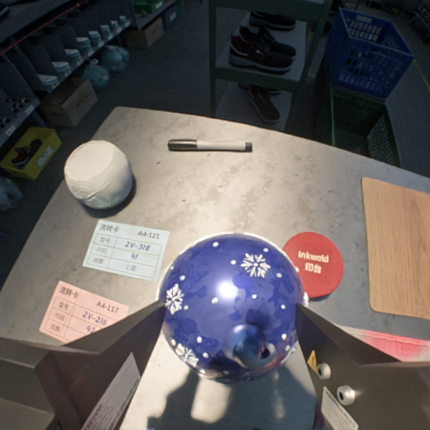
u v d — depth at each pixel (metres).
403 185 0.346
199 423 0.207
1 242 1.067
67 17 1.257
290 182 0.340
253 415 0.211
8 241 1.071
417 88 1.842
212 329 0.103
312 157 0.363
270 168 0.350
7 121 0.973
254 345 0.093
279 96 1.296
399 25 2.740
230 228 0.306
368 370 0.055
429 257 0.286
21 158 1.262
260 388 0.223
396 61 0.978
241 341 0.095
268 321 0.105
